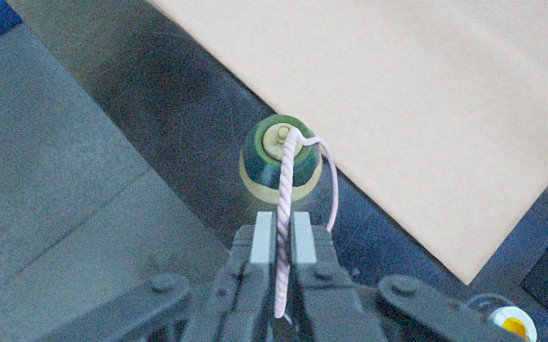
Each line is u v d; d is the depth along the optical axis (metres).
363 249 0.345
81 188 1.291
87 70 0.409
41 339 0.070
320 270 0.089
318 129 0.380
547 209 0.360
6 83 1.433
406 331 0.080
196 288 0.093
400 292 0.082
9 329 1.133
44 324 1.139
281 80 0.399
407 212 0.351
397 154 0.371
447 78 0.398
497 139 0.376
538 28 0.428
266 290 0.092
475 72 0.392
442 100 0.392
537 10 0.437
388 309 0.081
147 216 1.259
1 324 1.138
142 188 1.293
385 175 0.364
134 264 1.205
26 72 1.451
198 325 0.066
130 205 1.272
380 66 0.407
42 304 1.159
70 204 1.271
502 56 0.383
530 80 0.372
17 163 1.320
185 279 0.089
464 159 0.370
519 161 0.368
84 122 1.378
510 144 0.373
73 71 0.408
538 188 0.360
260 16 0.429
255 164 0.295
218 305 0.079
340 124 0.382
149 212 1.264
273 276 0.099
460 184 0.361
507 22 0.429
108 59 0.414
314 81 0.399
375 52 0.413
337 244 0.346
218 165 0.372
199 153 0.376
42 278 1.186
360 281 0.335
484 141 0.377
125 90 0.400
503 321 0.295
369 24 0.423
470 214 0.351
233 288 0.085
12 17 1.485
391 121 0.384
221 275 0.090
